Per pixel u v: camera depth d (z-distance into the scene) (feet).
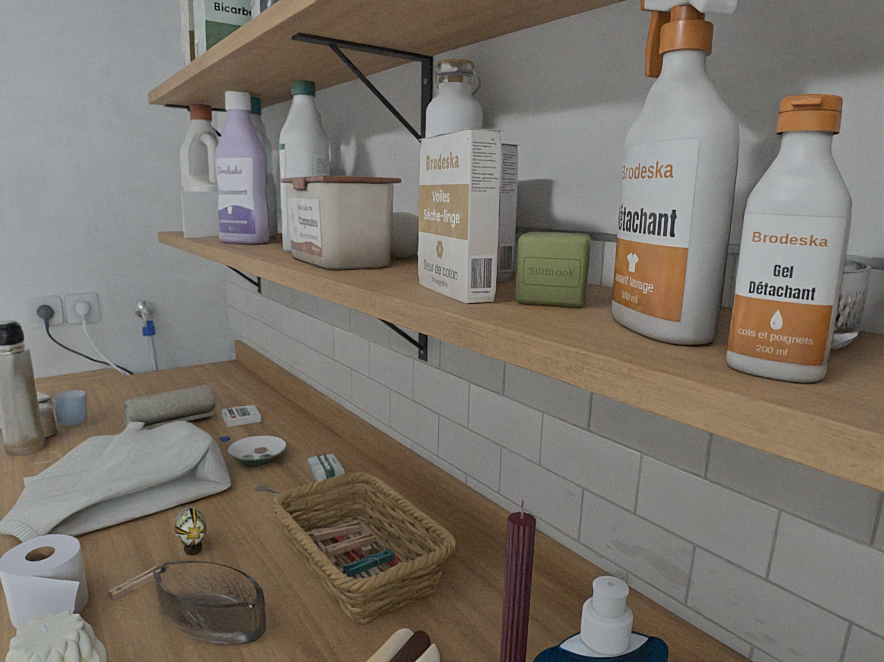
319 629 2.202
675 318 1.246
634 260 1.357
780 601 1.724
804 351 0.994
